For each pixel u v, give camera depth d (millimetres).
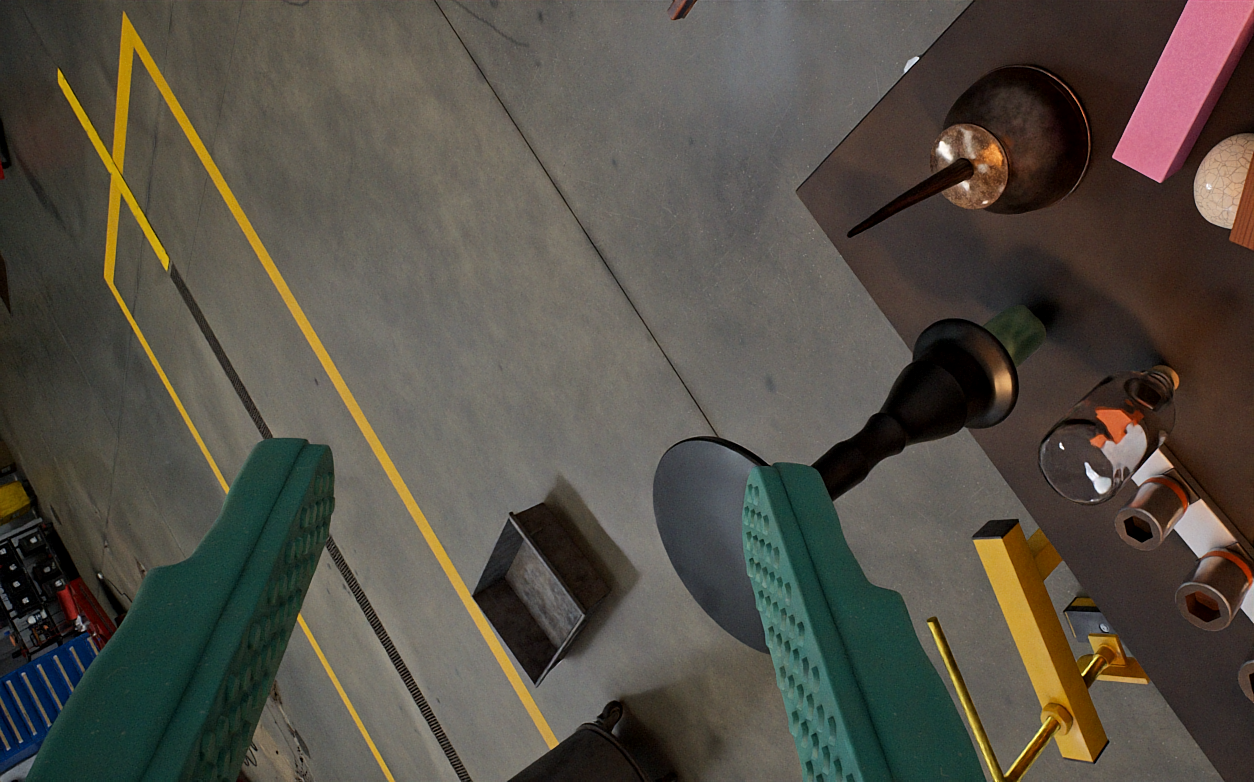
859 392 2066
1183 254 499
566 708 3595
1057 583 1886
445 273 3097
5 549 11167
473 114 2687
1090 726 1517
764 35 1913
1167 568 567
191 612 118
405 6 2732
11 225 7326
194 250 4672
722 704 2857
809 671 127
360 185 3285
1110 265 528
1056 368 572
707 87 2063
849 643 127
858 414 2090
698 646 2837
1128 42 482
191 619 117
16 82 5828
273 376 4524
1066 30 501
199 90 3952
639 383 2591
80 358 7279
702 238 2233
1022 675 2028
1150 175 470
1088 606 1806
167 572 124
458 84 2687
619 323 2560
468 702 4256
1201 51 437
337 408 4118
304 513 143
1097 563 599
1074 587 1862
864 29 1756
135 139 4703
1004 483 1890
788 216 2032
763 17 1900
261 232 4022
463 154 2790
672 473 421
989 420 513
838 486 440
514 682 3837
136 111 4555
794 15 1849
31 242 7057
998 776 1404
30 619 10998
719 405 2396
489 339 3051
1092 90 502
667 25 2080
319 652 5595
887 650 126
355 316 3675
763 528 156
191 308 5030
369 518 4308
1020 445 607
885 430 466
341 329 3806
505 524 3117
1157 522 508
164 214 4793
